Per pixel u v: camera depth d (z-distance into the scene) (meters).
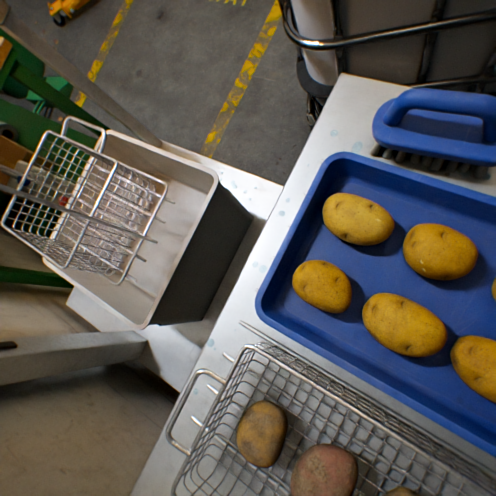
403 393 0.298
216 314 0.848
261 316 0.354
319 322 0.363
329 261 0.371
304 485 0.298
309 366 0.358
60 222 0.675
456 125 0.314
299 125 1.404
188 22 1.730
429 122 0.323
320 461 0.301
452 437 0.310
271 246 0.405
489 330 0.308
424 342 0.285
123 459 0.584
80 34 2.026
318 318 0.364
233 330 0.404
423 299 0.331
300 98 1.425
